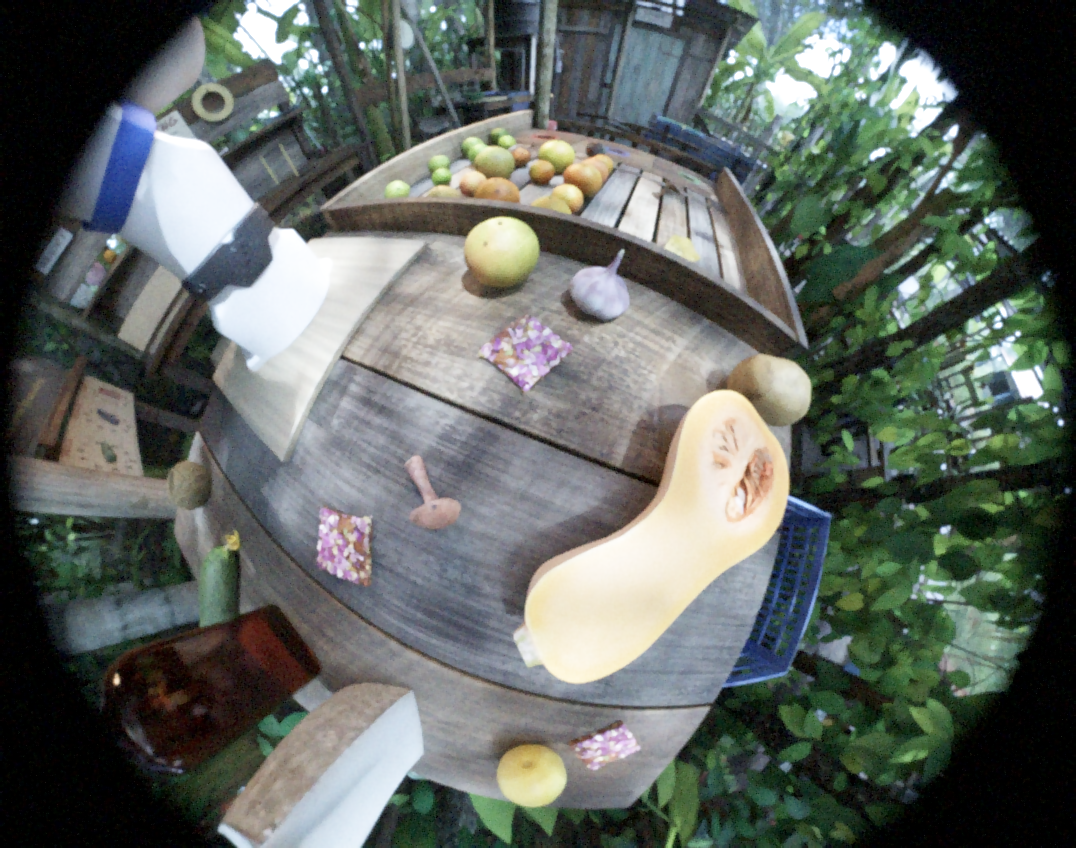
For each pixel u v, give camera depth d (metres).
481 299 0.226
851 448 0.650
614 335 0.222
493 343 0.205
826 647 0.676
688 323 0.235
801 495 0.789
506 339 0.205
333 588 0.145
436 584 0.157
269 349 0.178
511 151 0.334
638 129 0.647
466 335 0.214
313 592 0.140
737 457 0.140
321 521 0.155
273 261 0.128
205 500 0.135
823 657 0.588
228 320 0.118
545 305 0.227
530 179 0.362
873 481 0.470
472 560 0.165
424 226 0.255
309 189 0.546
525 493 0.180
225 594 0.097
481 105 0.980
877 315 0.418
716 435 0.144
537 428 0.195
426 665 0.134
